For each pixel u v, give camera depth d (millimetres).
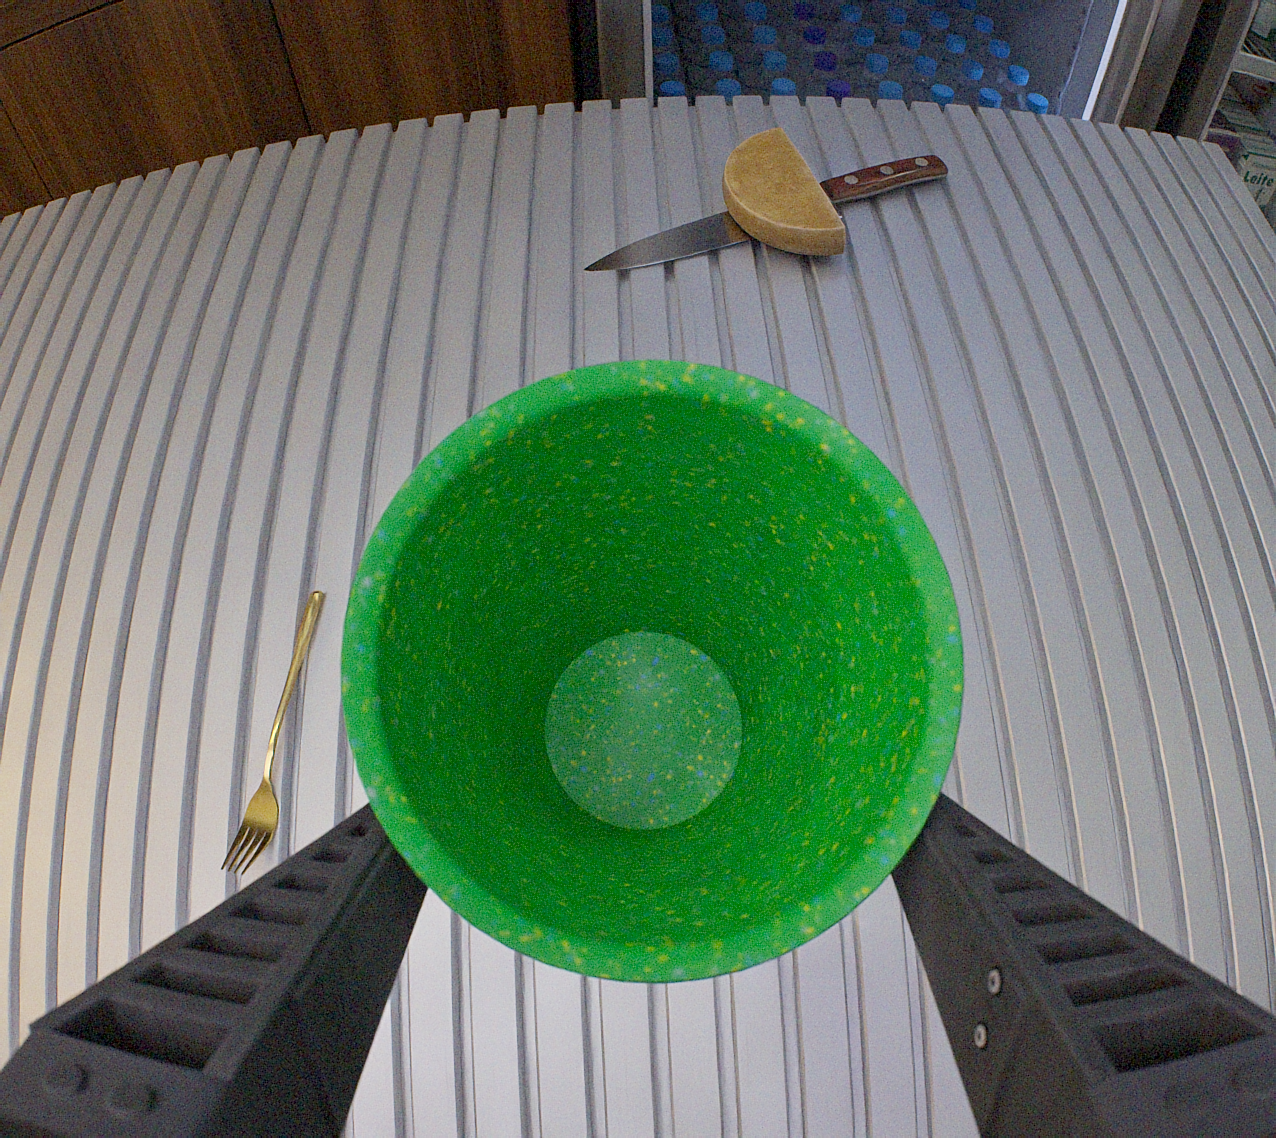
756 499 153
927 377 628
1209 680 514
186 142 934
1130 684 515
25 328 684
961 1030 95
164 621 554
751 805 183
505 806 159
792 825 151
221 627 547
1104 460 587
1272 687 509
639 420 139
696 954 113
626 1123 419
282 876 102
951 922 103
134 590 571
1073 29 977
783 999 457
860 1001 449
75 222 750
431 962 458
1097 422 601
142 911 477
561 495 154
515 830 153
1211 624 537
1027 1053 77
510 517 150
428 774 131
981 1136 82
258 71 868
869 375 619
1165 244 693
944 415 604
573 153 745
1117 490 576
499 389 620
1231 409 608
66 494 597
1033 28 1087
